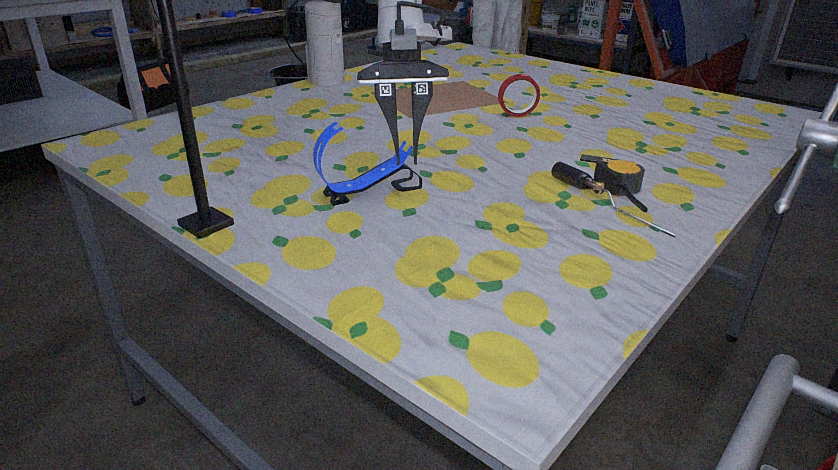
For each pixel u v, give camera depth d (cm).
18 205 242.5
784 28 366.8
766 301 193.1
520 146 118.8
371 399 152.3
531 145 119.3
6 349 166.4
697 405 152.5
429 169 107.8
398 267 79.1
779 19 379.8
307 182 102.0
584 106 142.7
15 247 213.9
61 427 142.5
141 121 127.7
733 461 40.2
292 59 467.2
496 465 57.8
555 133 125.8
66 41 397.9
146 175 103.3
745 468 39.8
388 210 93.4
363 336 66.5
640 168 100.7
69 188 118.0
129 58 253.4
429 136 122.8
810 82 381.2
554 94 151.1
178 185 100.0
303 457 136.2
